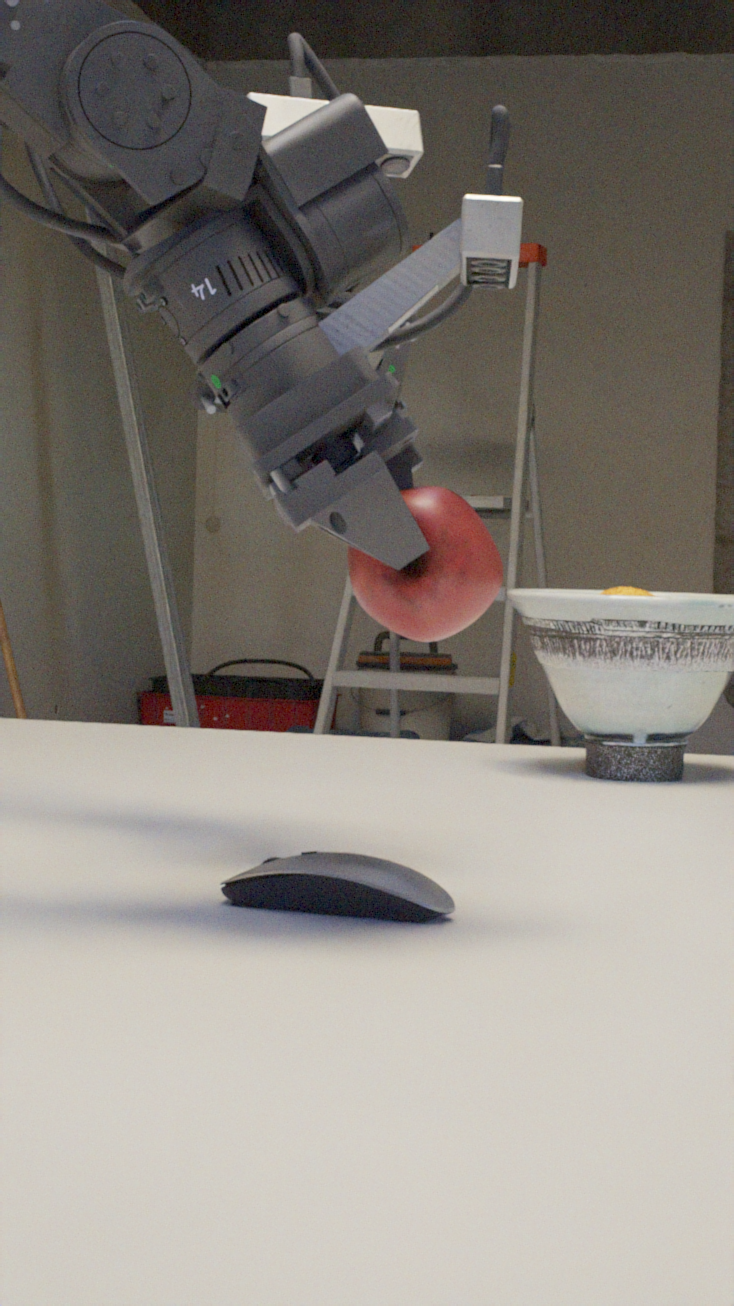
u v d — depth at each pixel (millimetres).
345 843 1190
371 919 947
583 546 6634
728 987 821
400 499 874
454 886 1048
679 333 6544
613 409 6596
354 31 6720
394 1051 699
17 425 5351
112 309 4864
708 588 6558
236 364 903
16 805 1314
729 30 6476
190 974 814
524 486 4964
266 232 931
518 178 6629
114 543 6121
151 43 878
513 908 988
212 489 6879
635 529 6598
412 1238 509
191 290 902
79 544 5833
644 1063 693
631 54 6541
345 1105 629
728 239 6500
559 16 6582
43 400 5521
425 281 911
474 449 6693
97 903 967
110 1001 761
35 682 5547
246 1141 588
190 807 1331
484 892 1033
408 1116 619
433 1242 507
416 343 6718
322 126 912
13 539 5355
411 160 1055
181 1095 635
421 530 897
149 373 6372
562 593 1520
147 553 4835
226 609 6885
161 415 6504
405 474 964
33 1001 757
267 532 6846
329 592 6811
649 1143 598
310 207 914
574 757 1741
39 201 5436
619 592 1528
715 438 6535
